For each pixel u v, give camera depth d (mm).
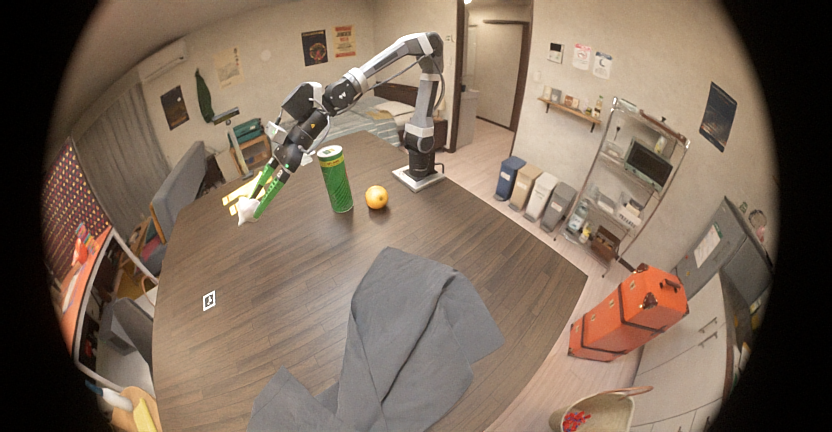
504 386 240
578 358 789
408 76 2740
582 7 731
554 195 1454
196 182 1613
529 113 1623
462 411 217
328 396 226
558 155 1551
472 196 628
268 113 2618
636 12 402
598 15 672
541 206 1606
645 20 381
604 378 618
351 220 555
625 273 1161
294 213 578
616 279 1143
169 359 169
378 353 288
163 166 1590
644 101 716
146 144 1239
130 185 1172
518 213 1830
